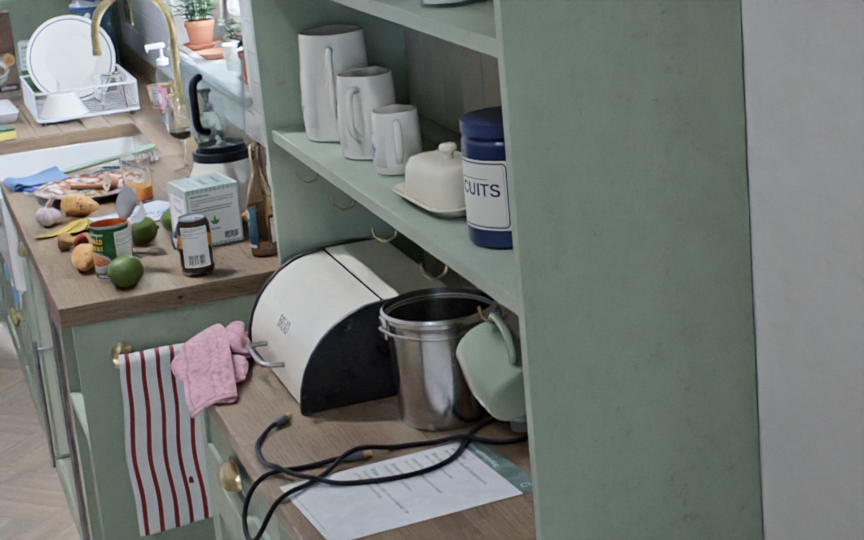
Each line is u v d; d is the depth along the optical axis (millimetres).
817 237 1700
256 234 3354
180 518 3234
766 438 1878
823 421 1751
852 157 1613
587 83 1724
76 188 4077
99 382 3204
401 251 2946
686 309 1823
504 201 1971
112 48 5252
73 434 3805
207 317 3252
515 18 1680
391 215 2208
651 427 1839
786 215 1752
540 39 1695
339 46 2636
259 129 4147
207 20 5059
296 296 2703
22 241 3800
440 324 2361
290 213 2860
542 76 1704
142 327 3211
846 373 1690
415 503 2181
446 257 2011
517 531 2078
